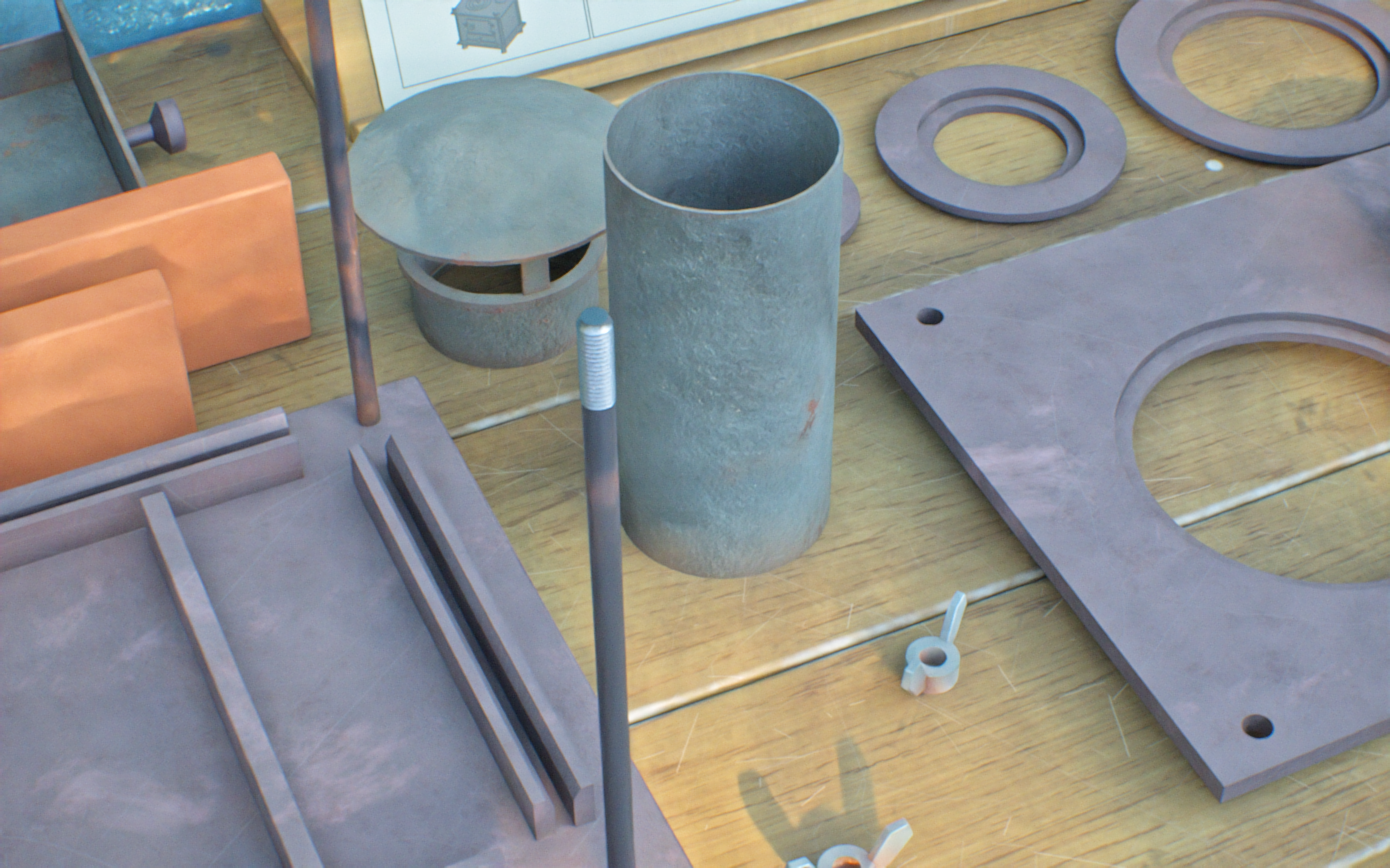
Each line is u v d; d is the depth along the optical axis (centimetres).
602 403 54.1
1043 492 81.3
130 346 80.8
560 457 85.4
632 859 65.5
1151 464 85.2
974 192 95.0
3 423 80.5
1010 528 82.9
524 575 75.6
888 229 94.6
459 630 72.1
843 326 90.4
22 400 80.2
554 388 88.0
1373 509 83.6
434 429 80.3
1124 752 75.9
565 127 86.5
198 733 70.9
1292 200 92.8
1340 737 73.6
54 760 70.1
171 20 106.8
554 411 87.1
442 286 86.8
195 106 100.6
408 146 86.0
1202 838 73.4
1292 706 74.5
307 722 71.3
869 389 88.0
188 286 86.0
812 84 101.5
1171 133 99.2
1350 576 81.3
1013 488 81.4
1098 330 87.2
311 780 69.7
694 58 99.1
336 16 93.9
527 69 97.6
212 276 86.2
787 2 101.1
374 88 95.4
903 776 75.2
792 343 75.2
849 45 102.0
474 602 72.8
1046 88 100.0
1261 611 77.4
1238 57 103.2
